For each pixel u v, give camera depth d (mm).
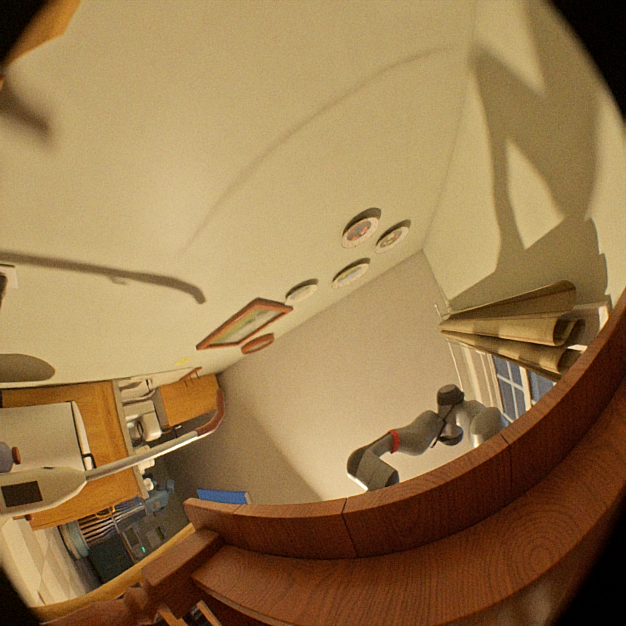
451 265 955
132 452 823
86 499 456
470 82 224
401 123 351
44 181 108
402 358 1461
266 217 498
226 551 200
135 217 295
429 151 458
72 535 532
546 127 99
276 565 161
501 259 462
